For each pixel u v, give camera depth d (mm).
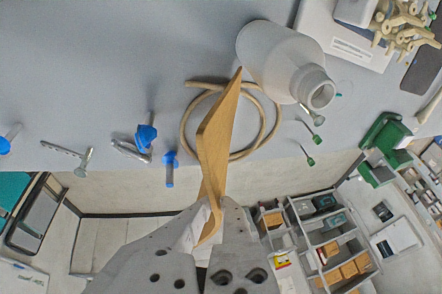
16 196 859
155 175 1731
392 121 334
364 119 340
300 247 2555
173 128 250
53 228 1356
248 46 146
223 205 100
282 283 2106
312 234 2741
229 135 144
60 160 236
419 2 161
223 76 211
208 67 199
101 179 1602
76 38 135
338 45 192
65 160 239
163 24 154
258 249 50
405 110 362
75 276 1389
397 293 1481
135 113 218
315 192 3110
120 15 136
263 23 149
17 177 889
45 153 217
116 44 154
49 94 162
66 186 1560
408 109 363
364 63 219
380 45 189
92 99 187
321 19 166
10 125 163
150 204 2126
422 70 266
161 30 158
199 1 147
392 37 138
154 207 2200
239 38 171
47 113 176
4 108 144
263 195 2595
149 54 172
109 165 271
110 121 215
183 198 2164
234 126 273
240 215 88
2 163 198
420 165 2772
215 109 99
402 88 292
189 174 1833
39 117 175
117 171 1571
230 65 203
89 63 157
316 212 2831
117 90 189
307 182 2669
